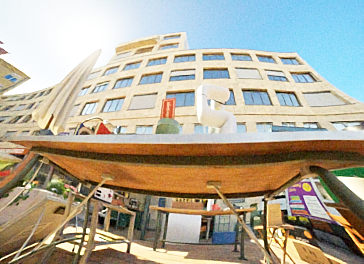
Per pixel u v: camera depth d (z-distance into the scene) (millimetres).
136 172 632
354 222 468
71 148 526
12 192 1685
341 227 4856
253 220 3982
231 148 378
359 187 464
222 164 399
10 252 1167
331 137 282
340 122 8091
